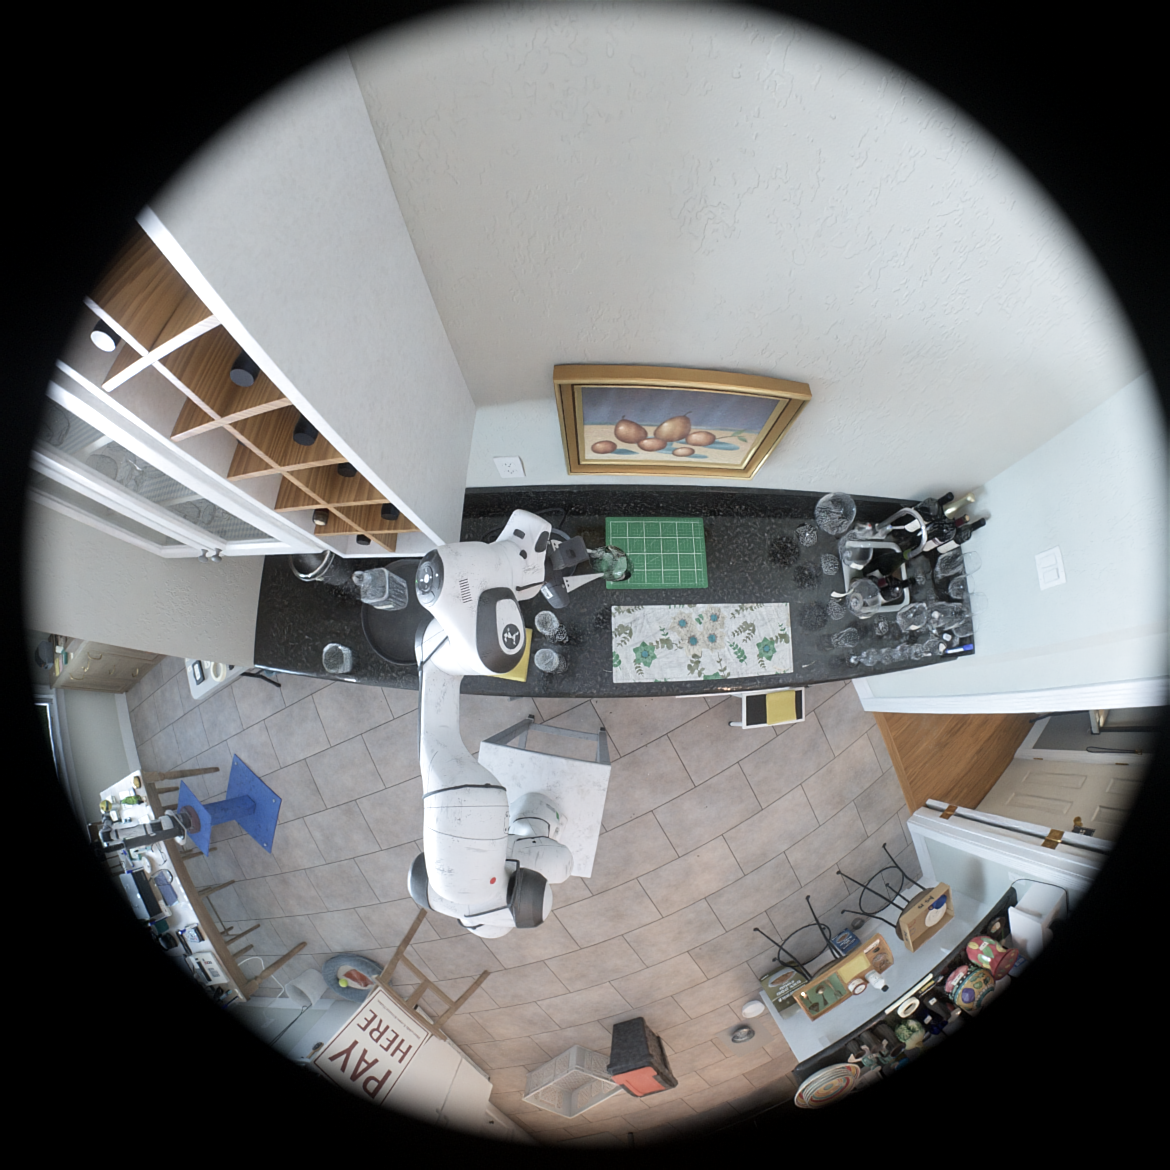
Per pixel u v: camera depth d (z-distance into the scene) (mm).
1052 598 728
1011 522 914
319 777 1857
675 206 390
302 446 400
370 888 1682
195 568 879
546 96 230
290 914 1540
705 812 1877
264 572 1239
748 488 1222
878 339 571
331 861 1709
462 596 494
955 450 879
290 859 1676
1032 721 1872
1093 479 542
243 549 682
